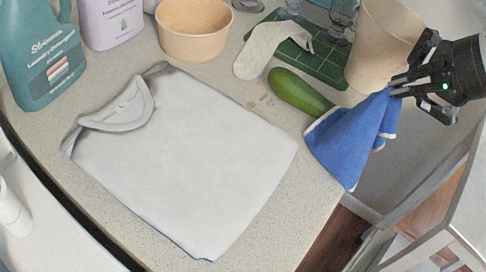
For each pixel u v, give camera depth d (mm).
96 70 608
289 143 523
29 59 445
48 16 433
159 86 565
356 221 1527
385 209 1426
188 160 492
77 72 572
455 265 1058
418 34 594
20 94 484
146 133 509
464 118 929
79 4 554
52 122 526
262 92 633
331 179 545
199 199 454
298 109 622
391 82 442
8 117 515
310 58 709
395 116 469
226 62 666
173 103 549
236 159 503
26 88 478
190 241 413
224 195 466
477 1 665
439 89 368
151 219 424
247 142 520
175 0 665
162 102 548
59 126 524
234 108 553
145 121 522
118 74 609
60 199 689
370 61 598
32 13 403
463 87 323
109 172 455
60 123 528
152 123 522
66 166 485
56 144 504
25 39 415
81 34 663
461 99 346
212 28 711
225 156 504
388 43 536
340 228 1496
